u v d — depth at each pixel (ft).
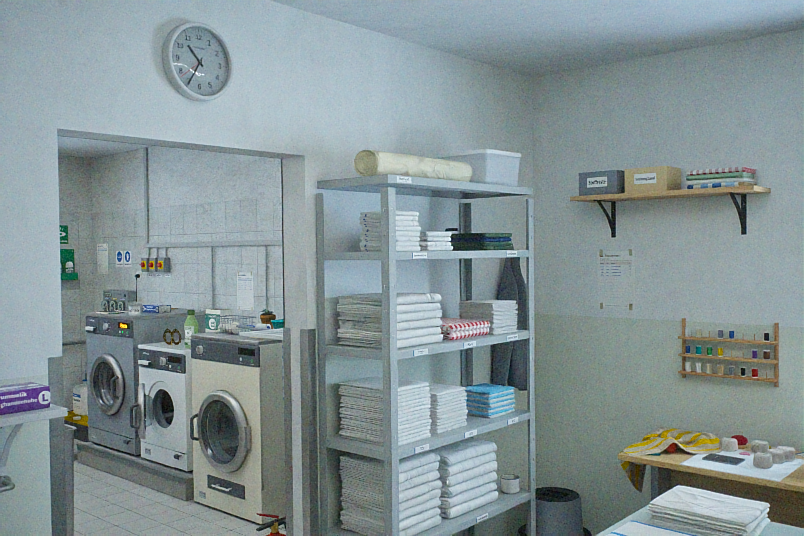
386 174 9.625
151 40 8.661
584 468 13.973
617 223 13.434
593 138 13.691
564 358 14.184
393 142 11.639
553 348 14.330
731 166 12.151
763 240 11.866
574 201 13.969
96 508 16.849
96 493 17.905
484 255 11.132
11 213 7.560
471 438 11.946
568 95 13.994
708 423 12.489
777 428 11.803
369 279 11.277
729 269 12.211
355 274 11.064
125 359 19.260
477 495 11.334
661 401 12.996
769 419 11.875
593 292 13.767
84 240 25.523
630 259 13.292
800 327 11.555
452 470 10.908
